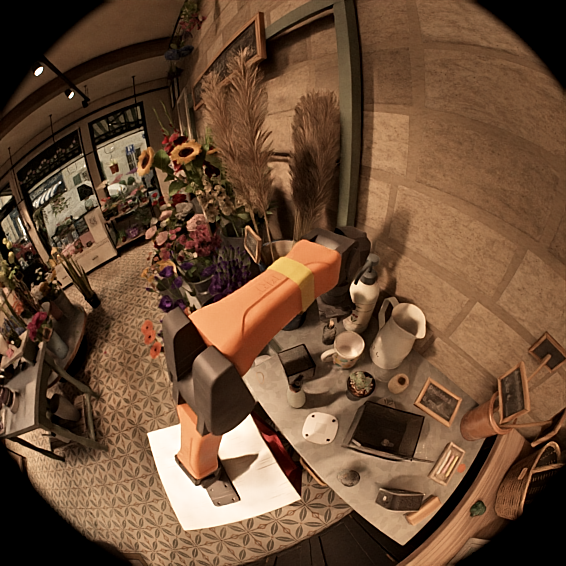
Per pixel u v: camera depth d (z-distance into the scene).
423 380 0.475
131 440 0.815
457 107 0.202
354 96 0.332
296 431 0.416
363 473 0.305
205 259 0.962
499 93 0.106
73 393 0.937
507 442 0.192
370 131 0.407
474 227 0.304
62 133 1.192
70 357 0.970
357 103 0.349
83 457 0.513
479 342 0.362
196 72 1.002
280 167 0.793
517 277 0.239
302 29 0.302
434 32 0.105
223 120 0.335
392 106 0.319
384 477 0.284
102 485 0.407
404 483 0.255
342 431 0.405
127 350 1.431
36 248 1.678
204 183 0.787
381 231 0.542
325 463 0.341
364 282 0.523
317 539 0.355
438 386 0.438
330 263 0.239
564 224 0.105
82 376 1.110
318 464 0.341
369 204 0.534
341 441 0.384
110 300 1.953
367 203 0.539
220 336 0.156
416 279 0.500
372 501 0.237
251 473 0.310
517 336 0.254
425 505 0.170
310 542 0.345
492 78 0.095
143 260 2.608
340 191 0.522
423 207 0.398
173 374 0.176
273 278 0.212
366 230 0.590
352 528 0.344
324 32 0.272
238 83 0.209
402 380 0.461
